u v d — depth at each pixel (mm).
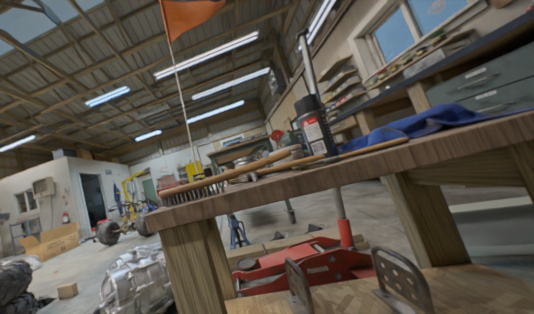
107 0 3529
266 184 279
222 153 1449
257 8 4388
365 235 898
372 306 364
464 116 318
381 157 251
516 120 225
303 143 3855
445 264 415
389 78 1857
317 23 2246
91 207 8268
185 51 3558
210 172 464
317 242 707
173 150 7816
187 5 656
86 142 6722
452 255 414
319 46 2811
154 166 7751
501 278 347
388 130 367
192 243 308
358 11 2077
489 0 1193
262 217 1765
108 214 5946
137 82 5571
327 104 3068
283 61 4243
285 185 274
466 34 1318
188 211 302
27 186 5159
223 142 7299
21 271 930
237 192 287
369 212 1165
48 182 4791
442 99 1109
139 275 658
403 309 337
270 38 4439
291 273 423
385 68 1953
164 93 6181
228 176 320
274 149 6674
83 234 4763
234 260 895
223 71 5867
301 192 269
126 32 4119
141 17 4061
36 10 3181
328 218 1259
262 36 5058
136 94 5979
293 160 441
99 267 1620
